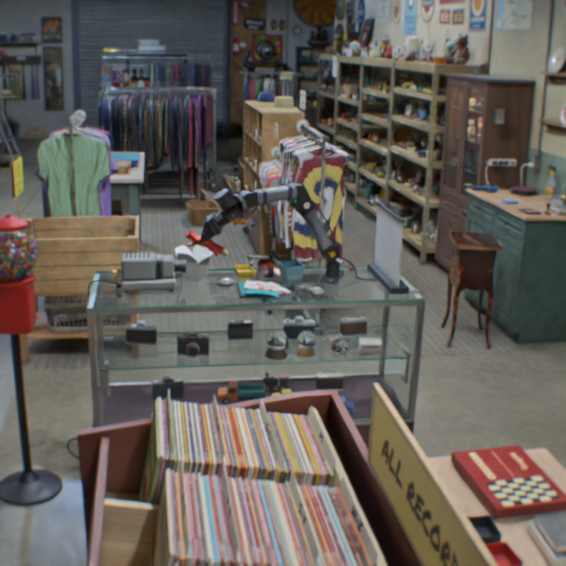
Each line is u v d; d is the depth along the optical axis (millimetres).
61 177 5309
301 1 16050
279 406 2168
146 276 3210
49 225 5248
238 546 1460
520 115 6028
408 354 3236
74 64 15732
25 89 15750
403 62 7611
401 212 8533
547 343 5405
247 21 16073
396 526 1596
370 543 1562
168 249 7614
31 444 3904
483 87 5994
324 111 11707
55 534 3184
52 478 3553
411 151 7646
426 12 8282
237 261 7253
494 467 2191
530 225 5142
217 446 1892
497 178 6153
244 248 7707
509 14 6336
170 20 15805
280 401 2164
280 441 1988
